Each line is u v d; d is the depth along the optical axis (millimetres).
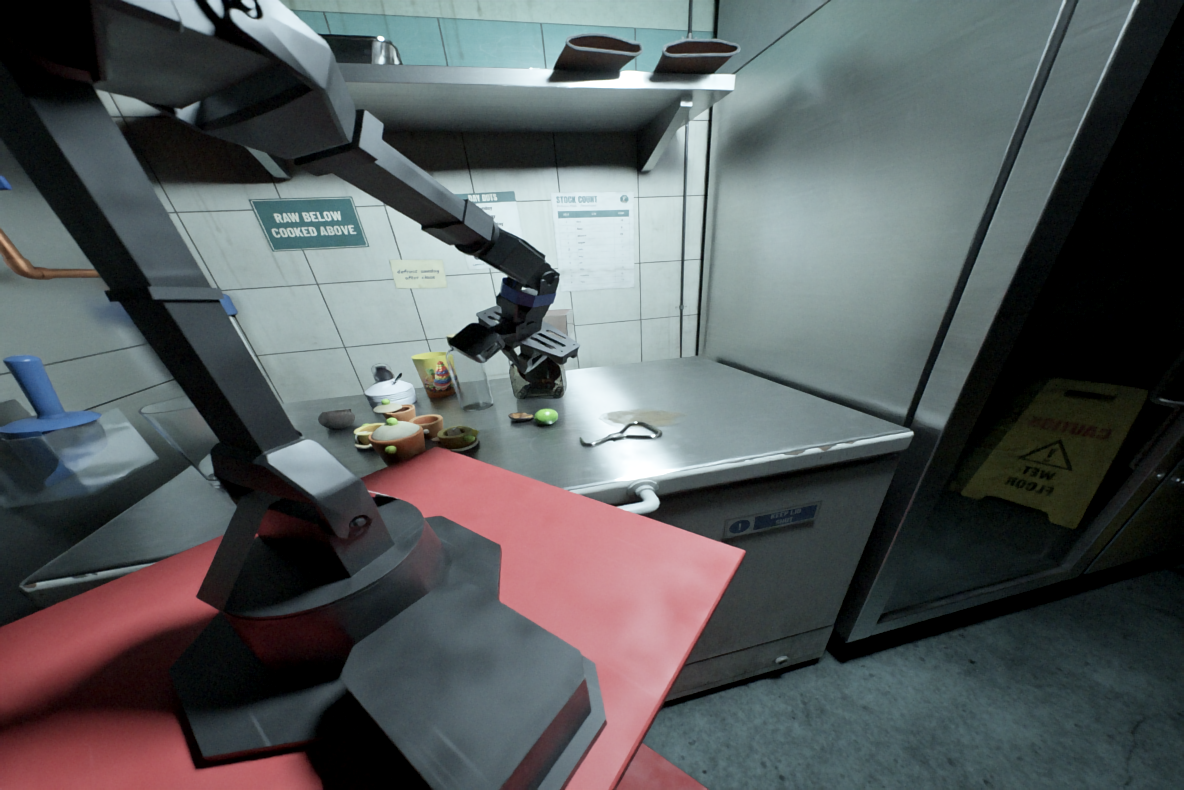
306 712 220
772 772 761
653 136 872
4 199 599
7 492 521
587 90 695
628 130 915
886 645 990
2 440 529
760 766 771
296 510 227
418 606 242
